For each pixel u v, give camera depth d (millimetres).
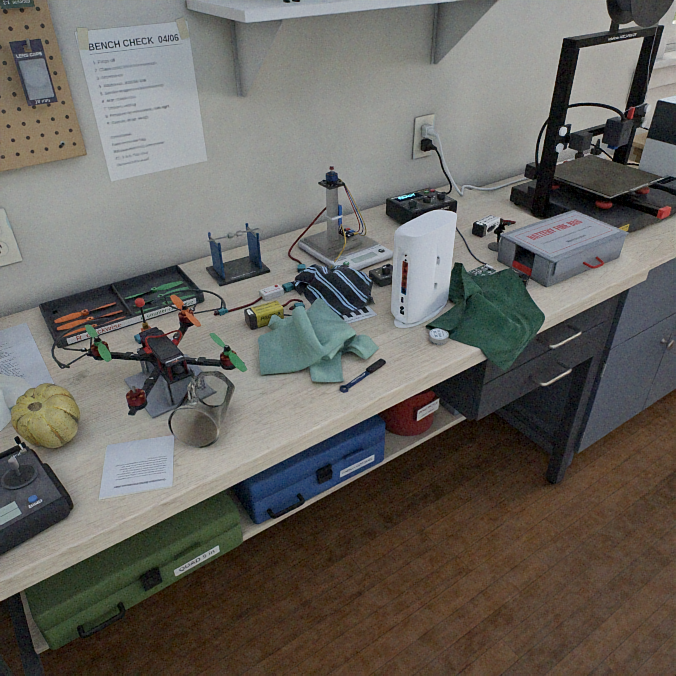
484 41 1618
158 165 1266
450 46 1485
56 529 789
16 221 1159
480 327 1144
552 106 1507
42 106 1072
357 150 1547
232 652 1404
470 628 1444
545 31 1731
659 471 1843
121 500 827
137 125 1203
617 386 1733
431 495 1777
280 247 1458
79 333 1129
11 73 1022
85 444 917
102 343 998
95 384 1035
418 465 1875
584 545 1630
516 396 1351
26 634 1273
